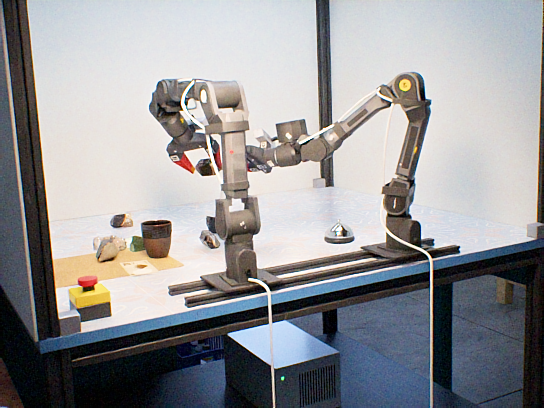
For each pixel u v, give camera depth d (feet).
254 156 5.962
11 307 5.527
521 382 9.739
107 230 7.333
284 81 9.088
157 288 5.252
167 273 5.642
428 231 6.717
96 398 8.049
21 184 4.103
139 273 5.632
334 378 7.532
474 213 7.270
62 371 4.416
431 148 7.724
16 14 3.986
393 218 5.680
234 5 8.611
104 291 4.636
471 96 7.105
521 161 6.644
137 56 8.131
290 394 7.291
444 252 5.822
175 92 5.551
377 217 7.439
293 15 9.014
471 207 7.297
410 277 5.661
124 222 7.434
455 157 7.413
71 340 4.376
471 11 6.964
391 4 8.017
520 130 6.609
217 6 8.508
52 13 7.623
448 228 6.807
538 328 6.485
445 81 7.405
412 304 13.115
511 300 12.967
